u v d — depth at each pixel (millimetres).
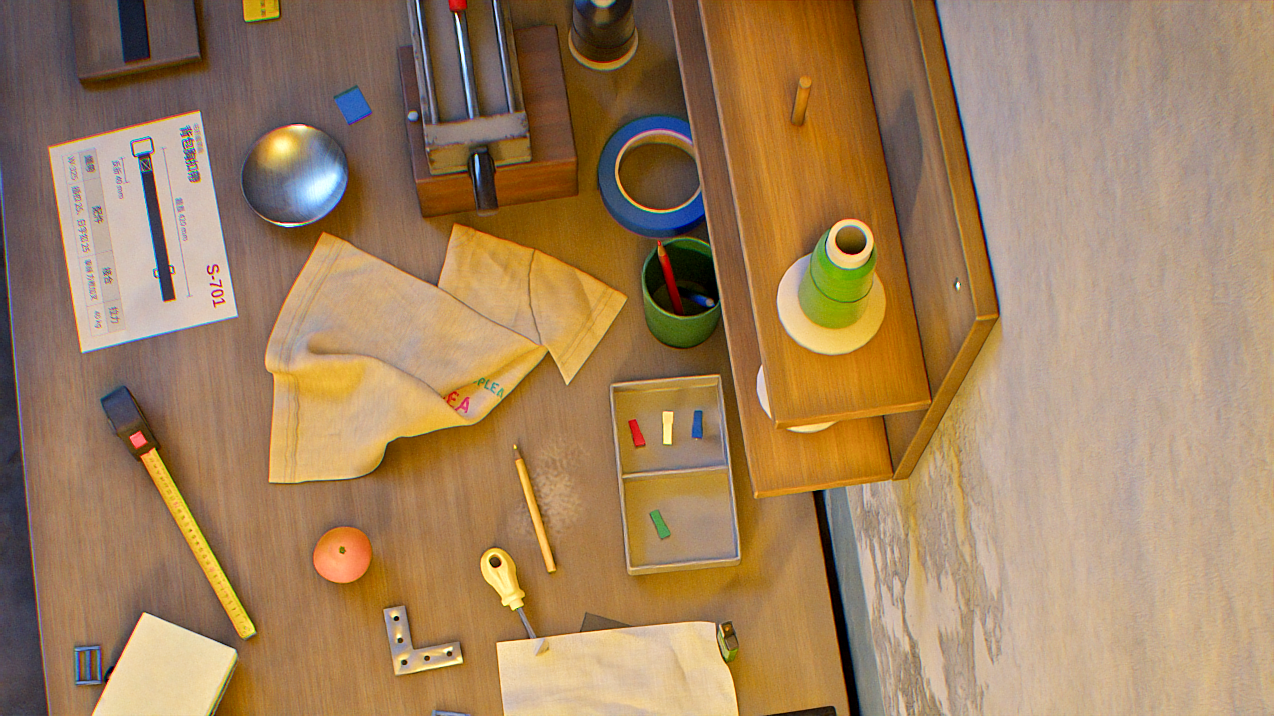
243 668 1921
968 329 1164
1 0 2007
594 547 1937
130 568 1932
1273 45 677
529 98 1900
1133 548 956
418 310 1955
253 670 1921
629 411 1951
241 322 1964
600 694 1918
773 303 1306
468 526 1939
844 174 1317
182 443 1948
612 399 1930
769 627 1929
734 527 1927
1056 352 1037
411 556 1935
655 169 1986
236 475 1944
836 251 1196
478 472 1946
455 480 1945
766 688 1922
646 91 1996
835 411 1297
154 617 1898
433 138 1832
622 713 1916
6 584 2722
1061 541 1089
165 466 1945
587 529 1940
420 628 1927
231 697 1917
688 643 1923
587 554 1937
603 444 1950
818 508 2004
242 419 1951
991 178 1110
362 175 1983
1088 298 962
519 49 1907
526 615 1929
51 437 1948
